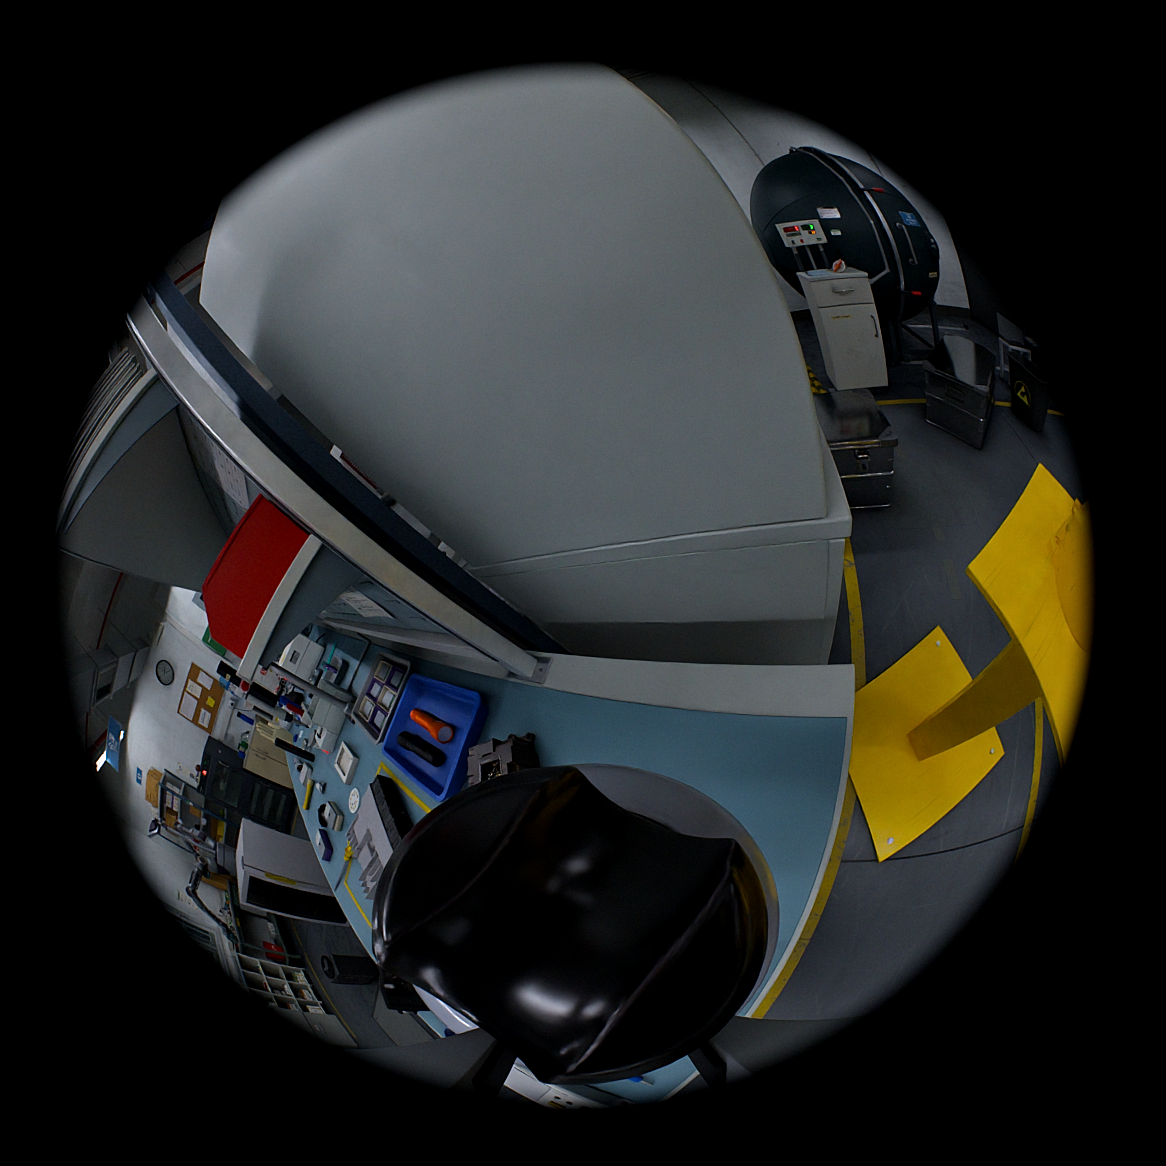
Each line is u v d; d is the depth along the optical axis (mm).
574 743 377
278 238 79
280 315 160
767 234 1020
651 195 81
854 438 819
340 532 277
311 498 251
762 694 291
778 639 411
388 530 489
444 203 94
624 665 408
